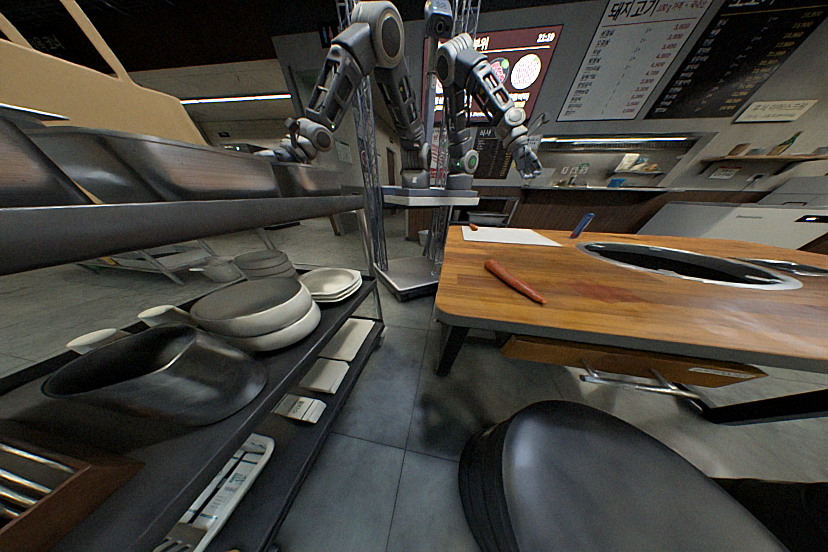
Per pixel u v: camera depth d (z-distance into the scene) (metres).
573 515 0.225
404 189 0.798
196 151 0.168
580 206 2.152
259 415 0.251
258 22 1.587
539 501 0.235
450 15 0.567
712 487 0.252
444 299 0.270
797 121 1.466
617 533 0.215
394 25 0.391
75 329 0.974
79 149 0.139
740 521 0.225
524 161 0.618
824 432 0.621
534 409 0.341
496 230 0.763
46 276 1.510
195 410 0.215
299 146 0.457
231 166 0.196
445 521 0.435
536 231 0.778
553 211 2.240
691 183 1.839
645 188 1.769
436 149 2.002
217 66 1.857
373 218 1.181
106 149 0.135
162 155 0.150
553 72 1.503
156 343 0.225
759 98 1.421
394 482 0.491
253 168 0.217
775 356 0.193
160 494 0.191
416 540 0.410
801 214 1.411
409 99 0.536
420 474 0.506
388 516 0.440
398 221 4.638
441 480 0.497
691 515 0.229
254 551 0.306
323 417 0.488
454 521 0.435
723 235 1.598
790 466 0.539
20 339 0.904
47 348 0.859
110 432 0.238
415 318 1.125
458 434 0.592
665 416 0.655
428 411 0.651
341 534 0.415
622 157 3.742
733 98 1.440
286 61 1.725
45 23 1.733
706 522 0.224
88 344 0.296
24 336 0.922
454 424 0.617
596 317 0.239
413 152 0.712
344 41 0.376
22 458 0.210
